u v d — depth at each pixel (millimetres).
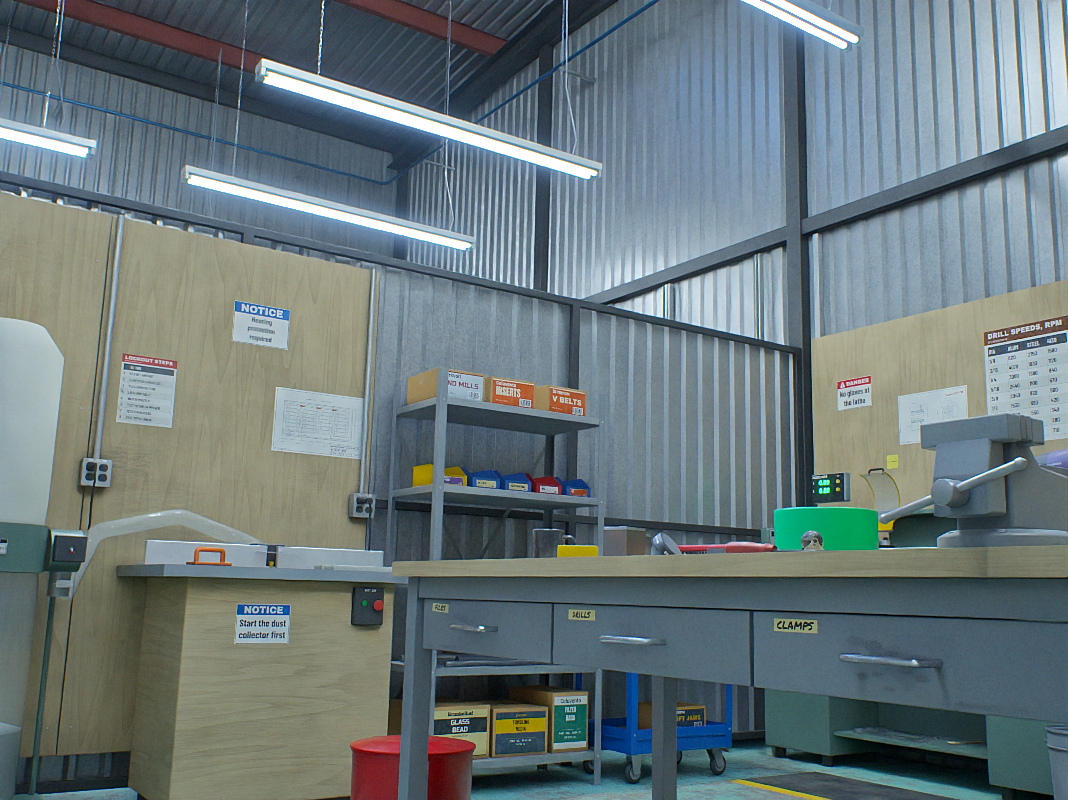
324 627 3888
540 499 4712
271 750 3715
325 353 4698
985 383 5497
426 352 5084
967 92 5910
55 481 3992
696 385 6114
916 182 6036
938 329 5774
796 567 1527
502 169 10141
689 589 1757
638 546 2231
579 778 4824
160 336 4291
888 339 6041
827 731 5343
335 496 4632
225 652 3670
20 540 3480
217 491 4338
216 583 3684
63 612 3946
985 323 5540
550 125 9487
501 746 4477
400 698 4784
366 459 4741
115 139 10278
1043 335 5264
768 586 1613
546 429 5135
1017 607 1279
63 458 4019
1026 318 5352
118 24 9598
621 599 1900
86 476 4006
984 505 1283
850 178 6564
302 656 3825
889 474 5613
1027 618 1267
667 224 7992
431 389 4617
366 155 11829
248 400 4466
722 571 1650
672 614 1795
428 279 5150
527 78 9962
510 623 2202
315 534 4555
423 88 11043
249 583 3751
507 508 5247
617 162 8594
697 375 6130
